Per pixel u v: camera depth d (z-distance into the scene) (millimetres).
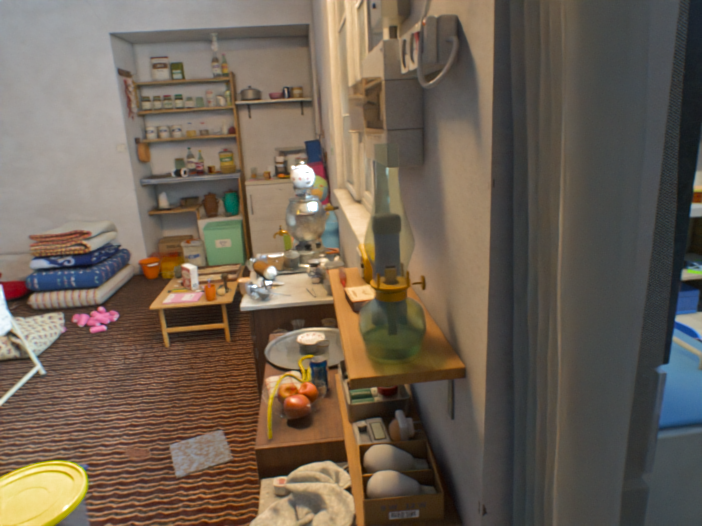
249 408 2504
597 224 413
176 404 2572
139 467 2097
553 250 453
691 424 875
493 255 556
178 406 2552
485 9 505
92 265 4183
